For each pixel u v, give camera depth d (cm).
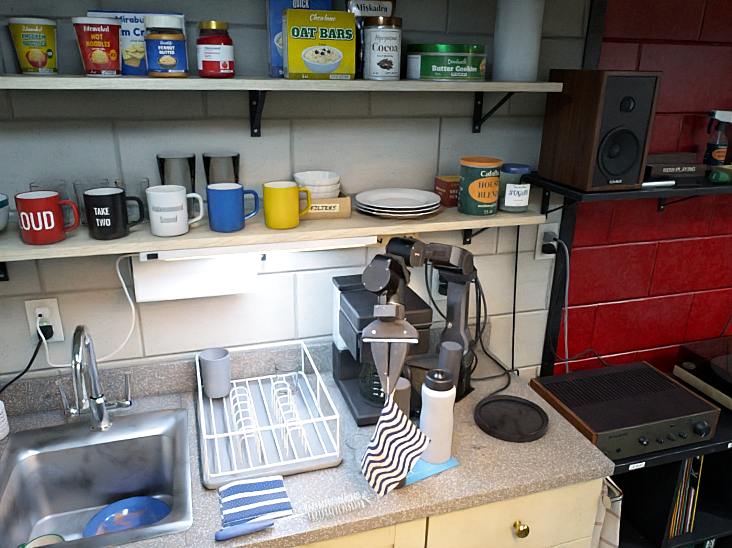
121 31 112.6
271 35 128.1
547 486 128.3
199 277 136.9
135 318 149.0
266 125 143.0
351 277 154.2
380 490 114.0
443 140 158.4
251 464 125.2
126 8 126.0
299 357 165.1
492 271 177.5
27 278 138.0
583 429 156.4
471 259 140.3
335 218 141.4
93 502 139.6
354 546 119.9
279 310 160.4
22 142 128.4
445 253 131.0
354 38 123.9
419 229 138.3
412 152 156.9
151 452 140.4
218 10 131.5
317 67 123.0
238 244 126.2
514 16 135.7
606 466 132.1
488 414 147.7
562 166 153.6
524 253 178.9
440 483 125.4
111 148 134.2
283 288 158.6
